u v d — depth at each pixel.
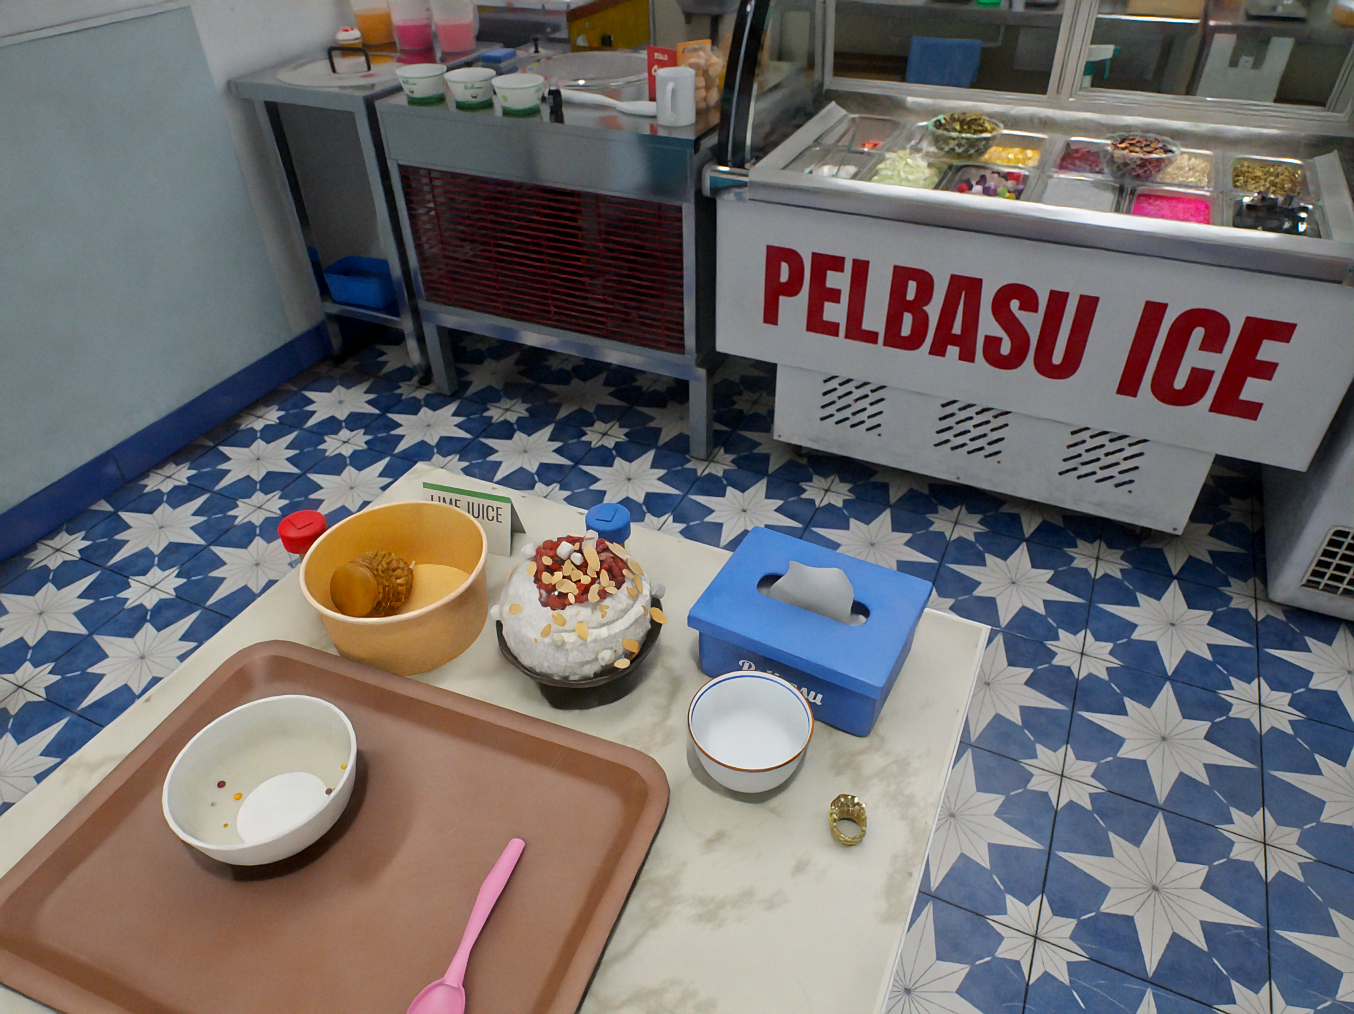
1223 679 1.665
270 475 2.232
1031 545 1.969
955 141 1.848
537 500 0.914
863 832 0.603
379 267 2.562
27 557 2.006
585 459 2.259
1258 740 1.558
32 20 1.785
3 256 1.842
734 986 0.538
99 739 0.690
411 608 0.786
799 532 2.020
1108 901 1.339
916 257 1.773
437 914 0.574
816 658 0.646
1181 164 1.930
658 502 2.116
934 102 2.159
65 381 2.022
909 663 0.734
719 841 0.612
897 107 2.193
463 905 0.578
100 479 2.151
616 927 0.567
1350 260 1.431
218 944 0.561
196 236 2.225
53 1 1.811
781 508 2.089
